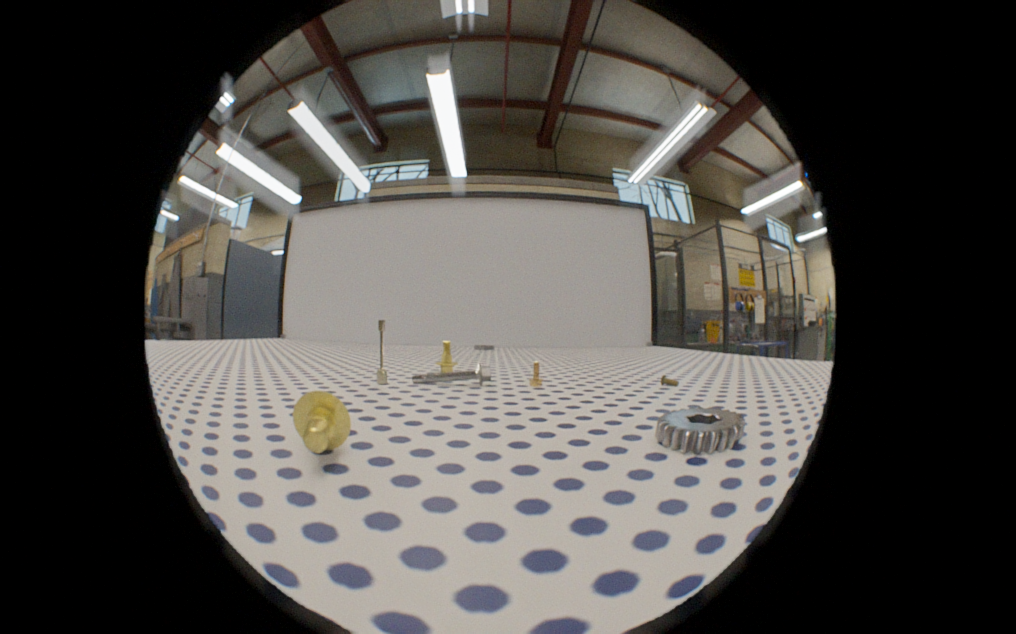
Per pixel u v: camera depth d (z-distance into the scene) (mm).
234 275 1719
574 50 2309
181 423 95
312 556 55
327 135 2730
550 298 1129
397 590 52
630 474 125
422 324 1131
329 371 417
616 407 257
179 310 1375
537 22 2148
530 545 79
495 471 140
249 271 1915
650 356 715
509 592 55
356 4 1259
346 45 2210
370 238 1145
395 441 174
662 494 100
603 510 97
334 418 148
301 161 4666
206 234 1398
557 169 4633
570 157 4642
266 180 3336
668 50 1956
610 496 107
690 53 1732
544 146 4637
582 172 4632
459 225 1142
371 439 173
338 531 75
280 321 1119
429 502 107
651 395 292
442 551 75
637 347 1073
